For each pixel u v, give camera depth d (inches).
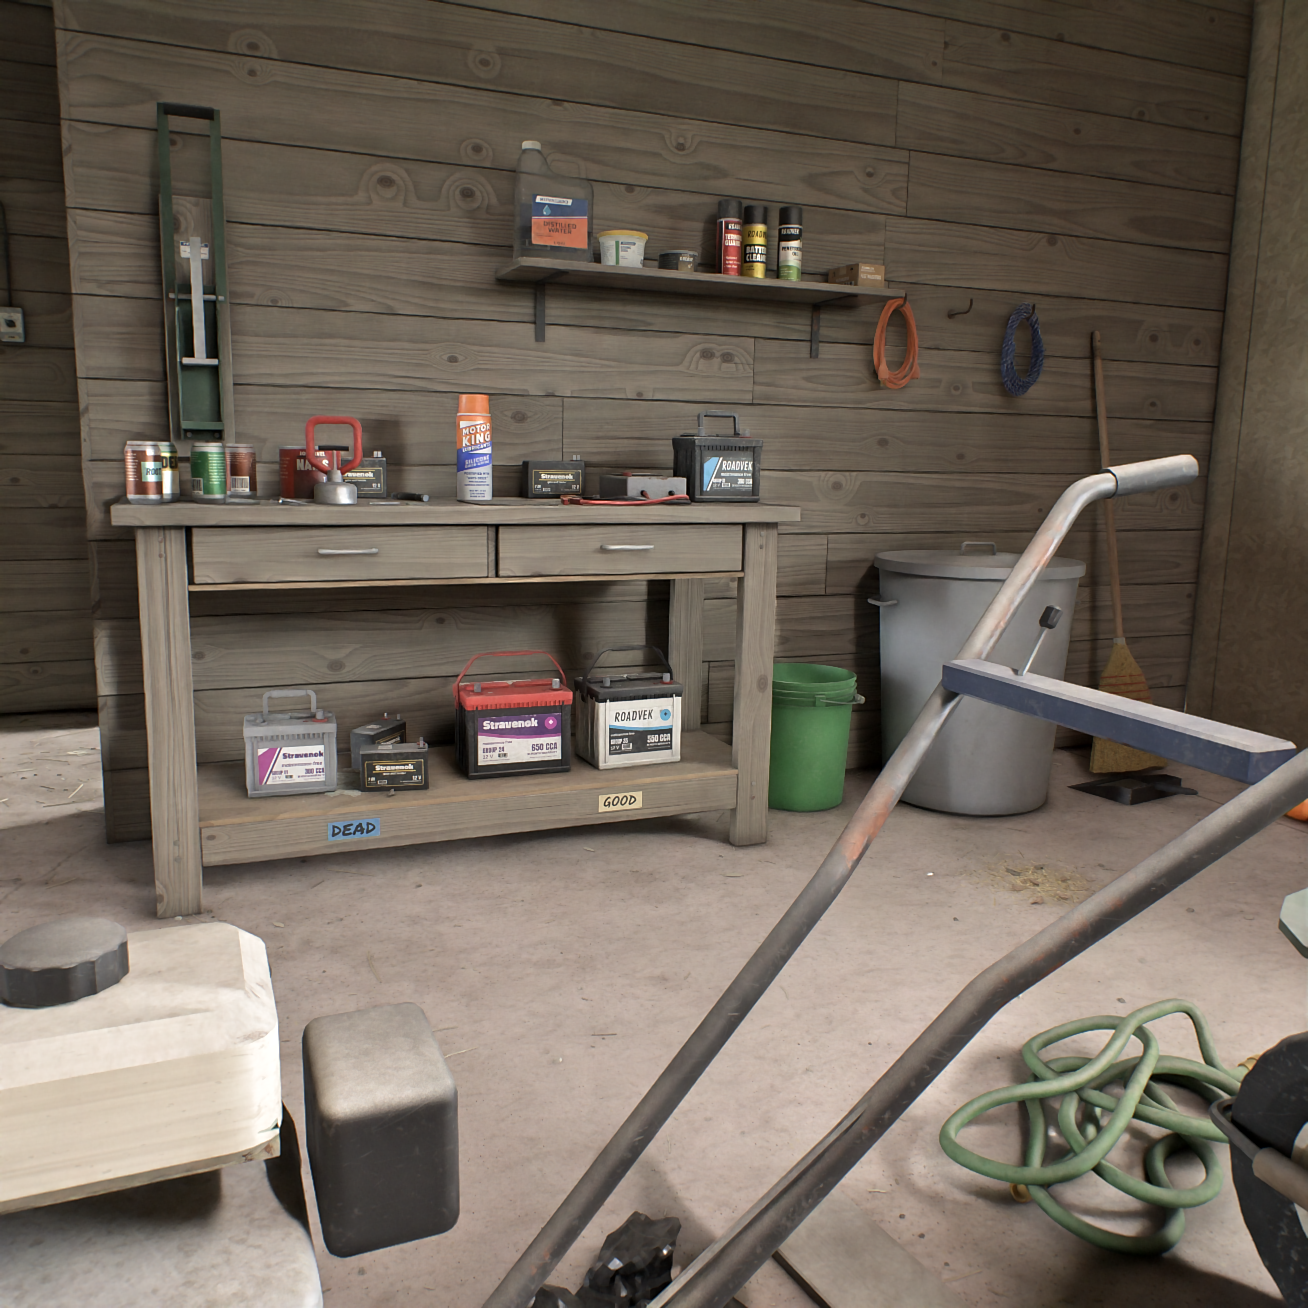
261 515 88.46
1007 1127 65.28
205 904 95.09
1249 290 146.47
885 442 133.62
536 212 107.35
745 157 121.31
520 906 95.90
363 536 92.74
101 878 100.39
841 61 123.67
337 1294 51.40
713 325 122.96
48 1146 21.73
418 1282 52.23
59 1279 24.01
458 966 84.47
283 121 103.78
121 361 101.88
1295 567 142.23
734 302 123.46
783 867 106.20
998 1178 57.53
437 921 92.51
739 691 109.20
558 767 107.85
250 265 104.62
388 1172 25.57
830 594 138.53
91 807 120.08
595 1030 75.44
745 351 124.89
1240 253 147.44
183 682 89.68
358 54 105.27
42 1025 22.41
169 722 89.76
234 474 97.44
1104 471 45.57
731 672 130.67
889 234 129.39
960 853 110.90
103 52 97.60
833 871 35.84
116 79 98.28
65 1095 21.70
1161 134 141.69
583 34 112.78
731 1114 66.07
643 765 111.16
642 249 112.12
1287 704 144.16
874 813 36.90
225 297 102.06
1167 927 94.03
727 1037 34.51
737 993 34.69
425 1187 25.98
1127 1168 61.68
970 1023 28.40
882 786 37.45
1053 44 133.60
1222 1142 59.86
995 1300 51.78
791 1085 69.25
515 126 111.70
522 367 115.77
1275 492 144.34
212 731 109.99
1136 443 148.14
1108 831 118.40
